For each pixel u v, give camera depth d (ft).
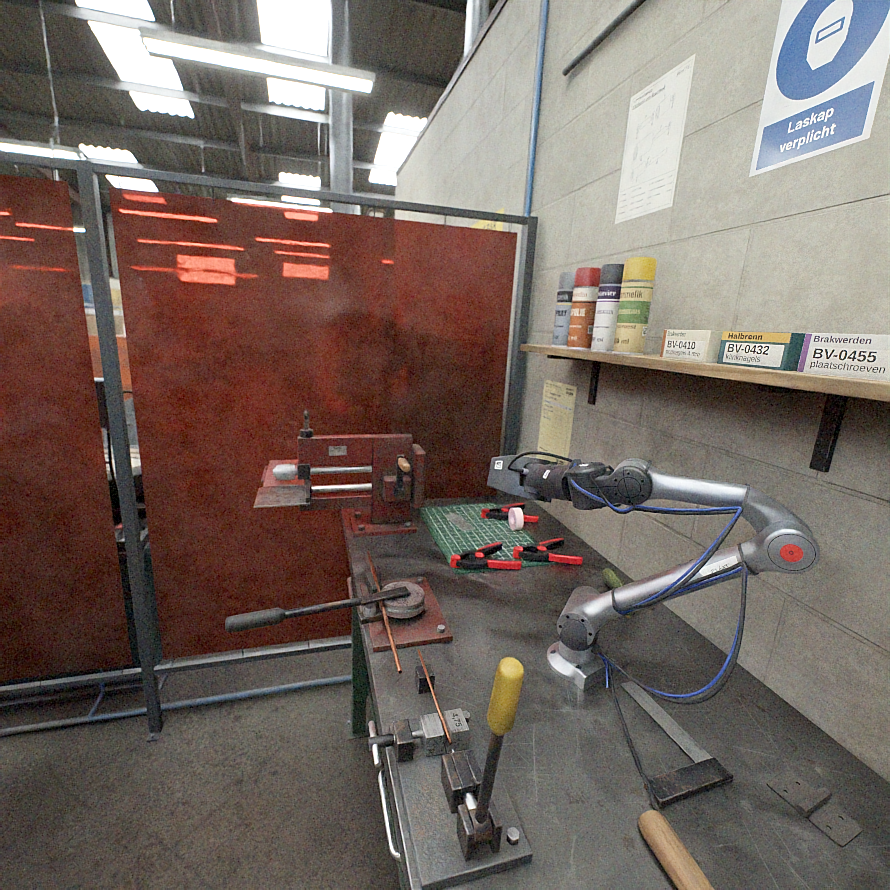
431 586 3.662
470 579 3.793
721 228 3.055
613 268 3.564
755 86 2.805
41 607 5.688
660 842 1.794
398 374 12.894
